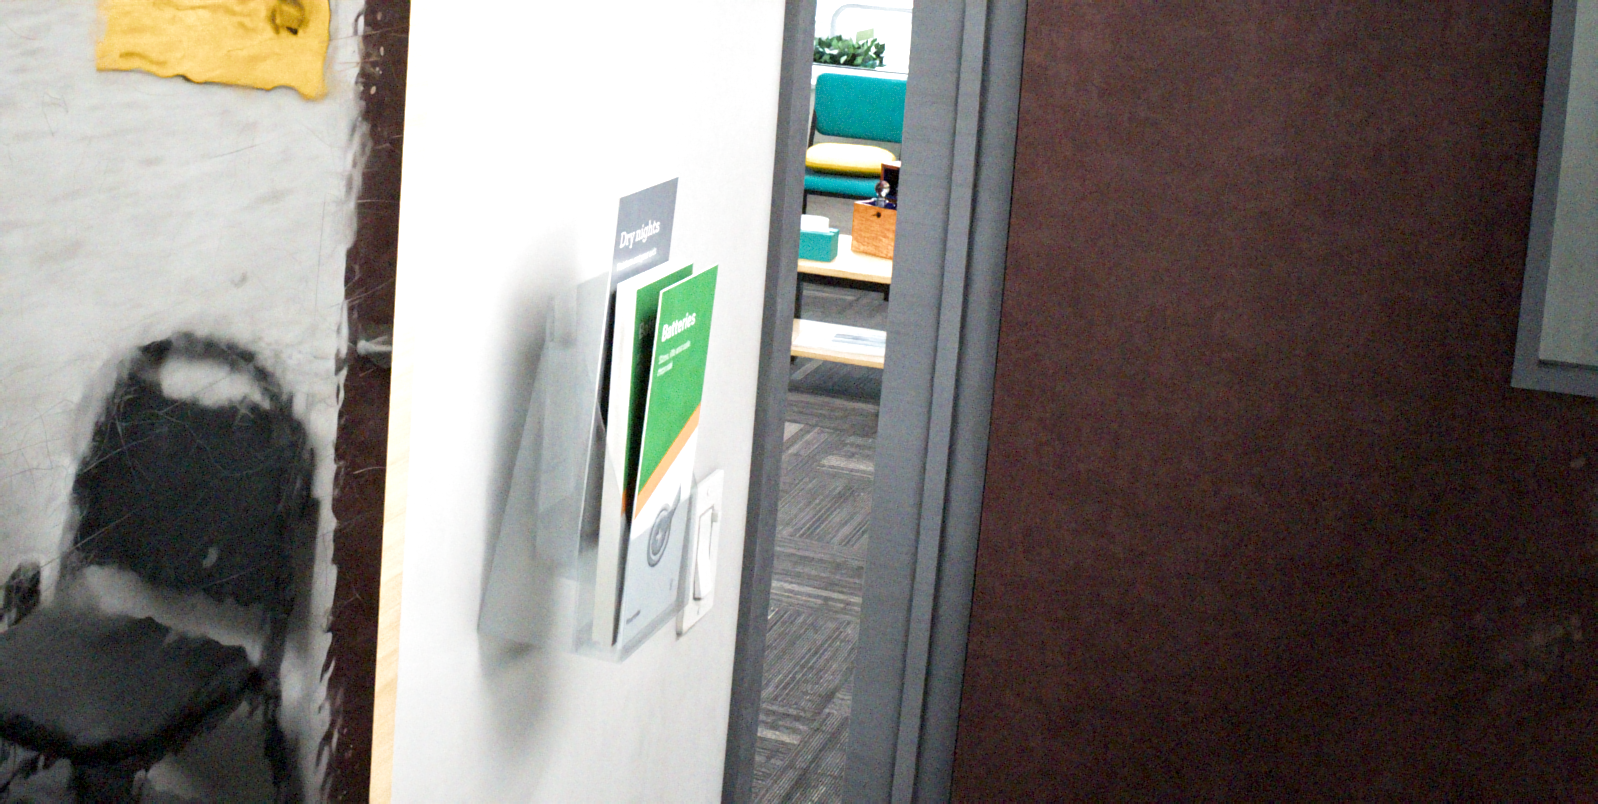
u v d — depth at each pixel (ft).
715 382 5.081
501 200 3.829
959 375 8.345
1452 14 7.271
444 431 3.695
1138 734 7.907
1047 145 7.982
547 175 4.013
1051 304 8.003
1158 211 7.797
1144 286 7.834
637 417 3.818
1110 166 7.874
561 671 4.326
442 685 3.786
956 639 8.395
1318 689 7.581
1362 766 7.511
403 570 3.594
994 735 8.175
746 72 5.076
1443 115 7.301
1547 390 7.158
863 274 20.220
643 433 3.761
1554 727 7.182
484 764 3.999
